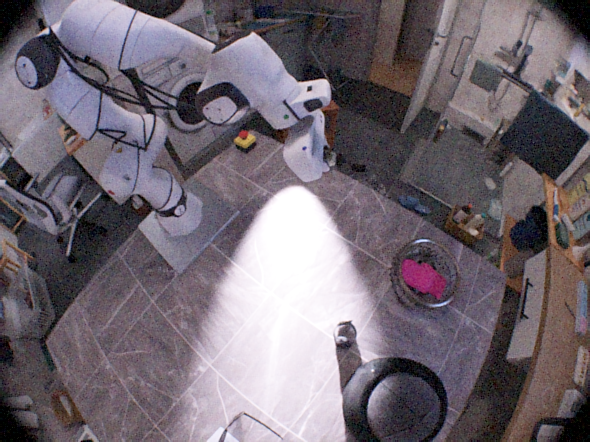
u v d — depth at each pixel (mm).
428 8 2488
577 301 389
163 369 533
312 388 516
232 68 289
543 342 360
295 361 557
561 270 458
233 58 275
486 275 645
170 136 1513
